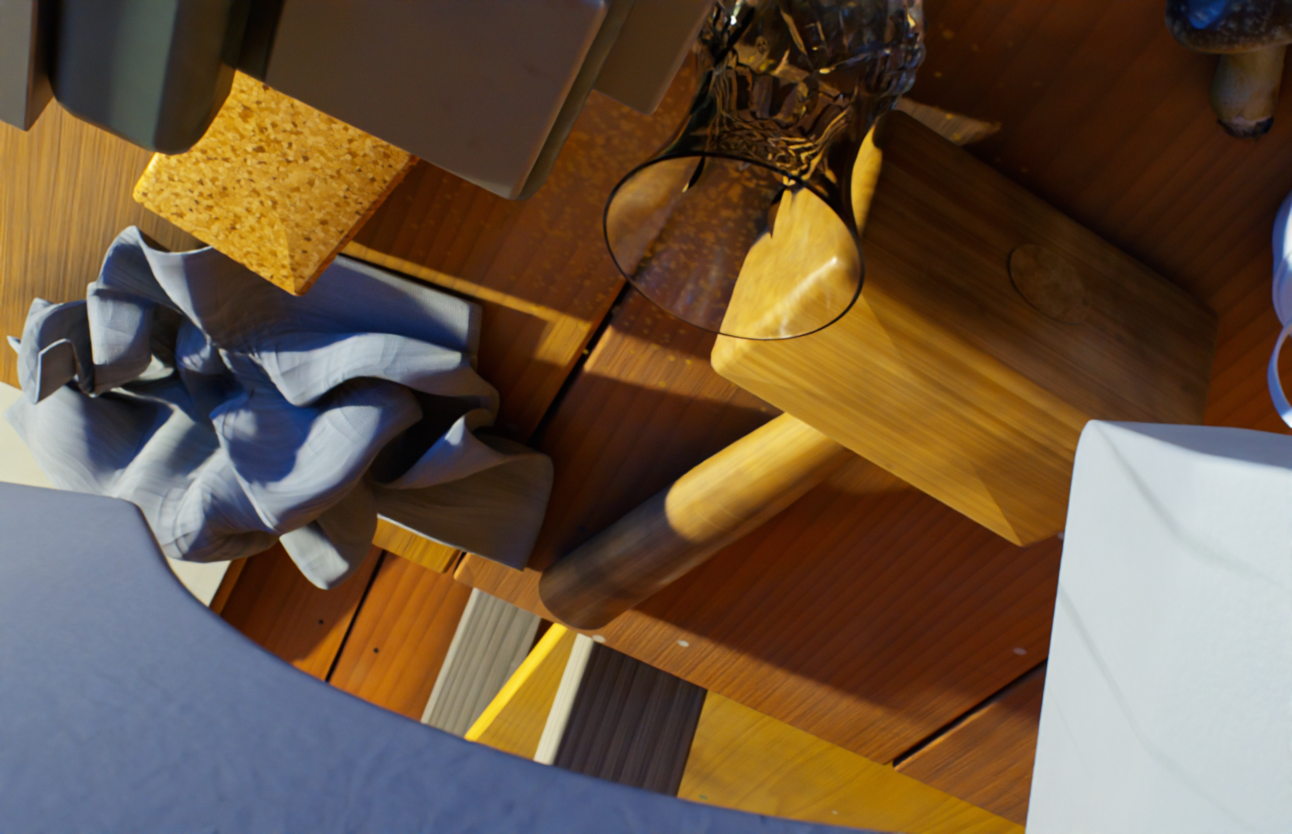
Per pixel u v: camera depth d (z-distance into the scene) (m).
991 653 0.660
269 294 0.590
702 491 0.571
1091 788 0.118
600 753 0.769
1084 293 0.444
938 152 0.441
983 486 0.477
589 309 0.557
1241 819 0.098
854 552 0.629
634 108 0.353
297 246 0.525
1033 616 0.630
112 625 0.060
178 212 0.528
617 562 0.627
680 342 0.558
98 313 0.599
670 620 0.710
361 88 0.327
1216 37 0.366
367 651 1.458
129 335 0.597
